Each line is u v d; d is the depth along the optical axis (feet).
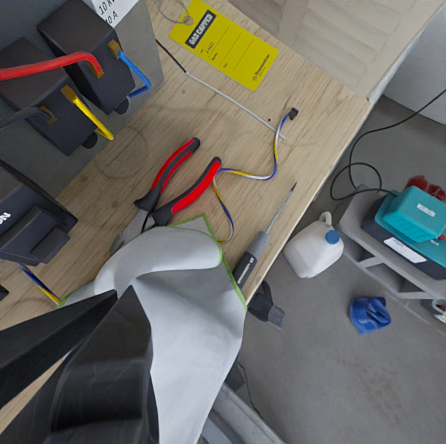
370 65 1.856
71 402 0.212
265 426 2.947
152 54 1.042
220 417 2.917
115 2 0.831
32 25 0.710
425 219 2.805
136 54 0.979
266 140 1.122
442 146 4.414
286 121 1.149
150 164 1.074
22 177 0.741
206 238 0.716
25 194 0.671
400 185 4.235
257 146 1.114
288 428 3.354
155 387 0.644
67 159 0.970
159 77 1.140
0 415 0.859
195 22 1.257
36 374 0.274
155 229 0.856
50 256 0.754
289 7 1.927
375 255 3.379
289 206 1.052
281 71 1.212
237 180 1.072
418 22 1.625
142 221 0.972
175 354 0.602
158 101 1.148
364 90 1.988
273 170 1.079
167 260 0.540
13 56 0.685
